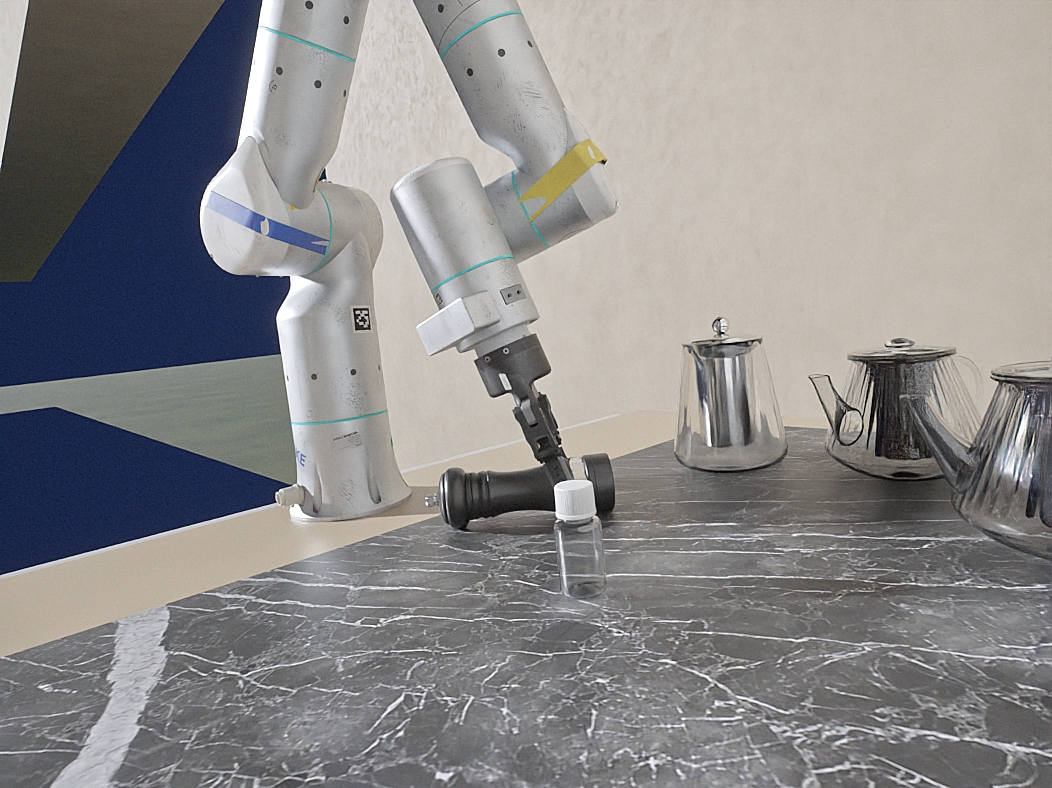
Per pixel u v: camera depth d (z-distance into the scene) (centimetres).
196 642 50.3
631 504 73.6
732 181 164.4
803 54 146.9
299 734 37.1
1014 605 42.9
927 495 66.1
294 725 38.1
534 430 65.6
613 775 31.2
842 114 142.6
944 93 127.9
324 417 81.0
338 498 81.3
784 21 148.9
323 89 70.5
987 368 129.4
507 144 72.7
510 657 43.2
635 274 191.9
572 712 36.5
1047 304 120.7
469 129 239.4
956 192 128.9
